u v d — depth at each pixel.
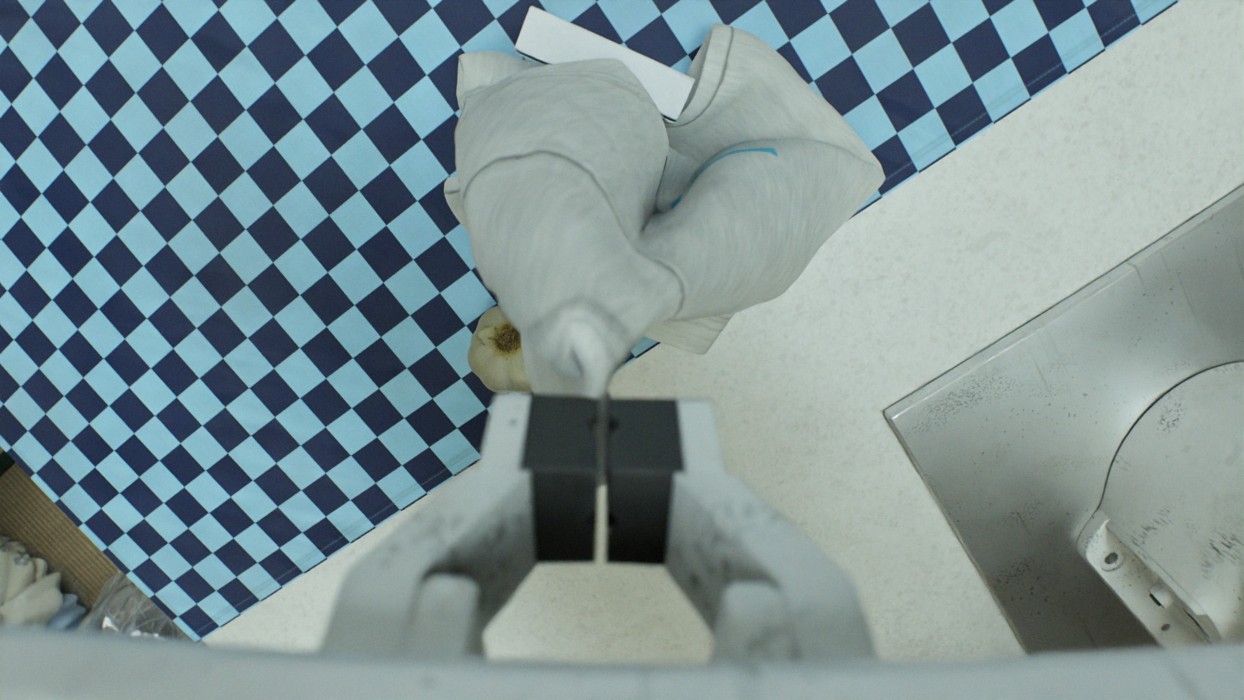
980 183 0.350
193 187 0.365
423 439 0.410
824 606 0.067
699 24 0.330
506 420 0.092
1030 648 0.436
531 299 0.114
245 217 0.369
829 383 0.390
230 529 0.438
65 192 0.368
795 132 0.331
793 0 0.325
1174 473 0.351
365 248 0.373
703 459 0.086
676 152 0.322
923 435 0.387
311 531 0.436
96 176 0.364
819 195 0.279
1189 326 0.360
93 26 0.338
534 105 0.191
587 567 0.437
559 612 0.450
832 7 0.325
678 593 0.442
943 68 0.332
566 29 0.250
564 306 0.106
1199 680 0.052
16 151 0.360
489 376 0.353
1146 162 0.343
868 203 0.356
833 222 0.306
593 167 0.157
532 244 0.125
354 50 0.339
